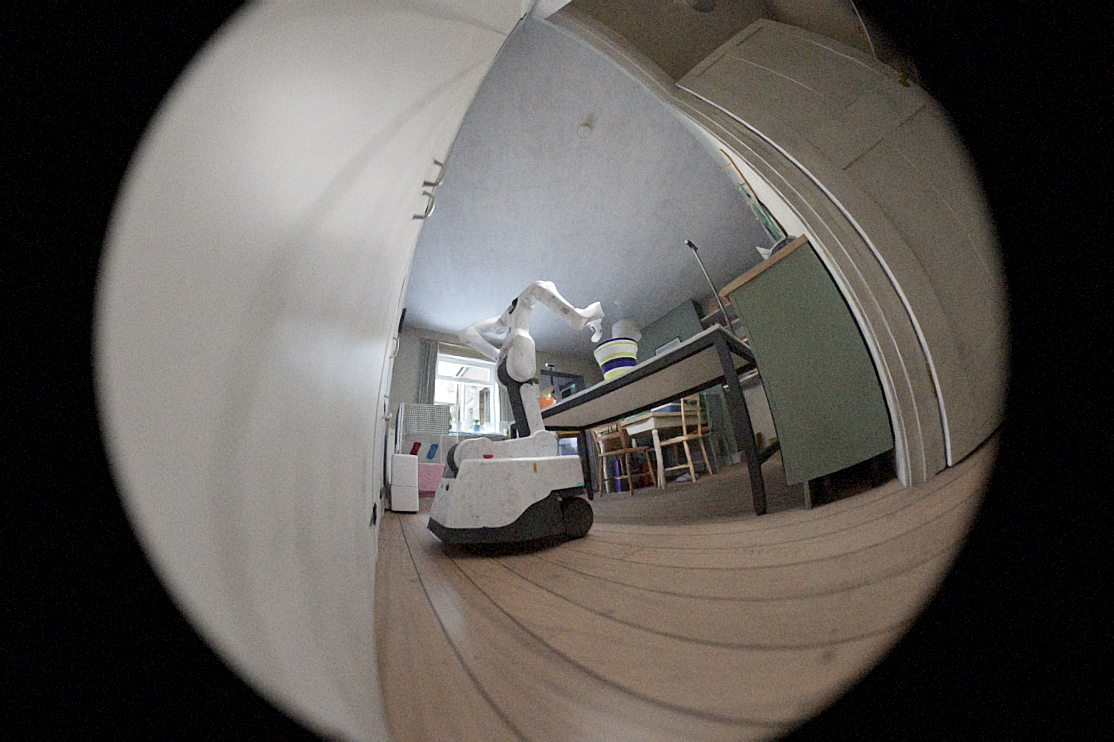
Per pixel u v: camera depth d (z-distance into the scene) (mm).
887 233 289
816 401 557
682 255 2948
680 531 779
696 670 124
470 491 871
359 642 107
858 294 403
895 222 262
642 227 2556
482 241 2562
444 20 77
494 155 1766
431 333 3914
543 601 415
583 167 1935
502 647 238
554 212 2341
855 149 315
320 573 89
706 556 490
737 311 853
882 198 284
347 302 182
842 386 490
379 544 740
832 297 545
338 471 196
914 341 245
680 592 352
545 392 2139
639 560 594
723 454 2871
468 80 383
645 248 2833
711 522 771
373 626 211
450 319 3733
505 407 3918
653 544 711
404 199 341
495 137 1629
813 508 464
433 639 234
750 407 2984
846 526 263
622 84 1289
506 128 1575
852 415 443
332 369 167
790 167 561
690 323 3714
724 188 2064
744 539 503
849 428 442
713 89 768
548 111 1483
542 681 156
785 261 697
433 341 3761
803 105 435
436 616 316
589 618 325
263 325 58
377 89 72
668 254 2929
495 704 105
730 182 1992
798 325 646
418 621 283
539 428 1308
